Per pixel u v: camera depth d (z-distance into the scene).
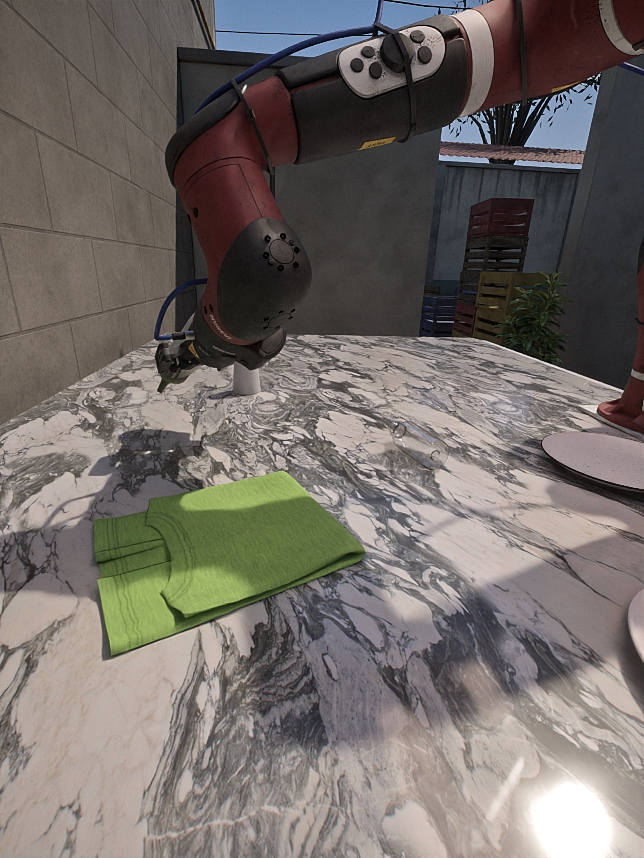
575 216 3.774
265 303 0.379
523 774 0.228
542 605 0.347
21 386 0.832
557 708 0.264
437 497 0.509
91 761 0.228
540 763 0.234
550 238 8.665
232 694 0.266
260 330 0.419
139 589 0.343
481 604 0.346
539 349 2.994
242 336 0.432
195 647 0.298
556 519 0.471
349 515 0.465
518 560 0.401
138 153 1.494
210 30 2.921
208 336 0.471
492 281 3.341
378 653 0.298
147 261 1.594
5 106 0.782
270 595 0.346
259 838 0.199
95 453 0.594
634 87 3.128
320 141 0.406
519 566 0.393
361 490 0.519
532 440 0.695
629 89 3.174
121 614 0.318
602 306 3.460
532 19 0.397
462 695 0.271
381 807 0.212
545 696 0.272
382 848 0.197
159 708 0.256
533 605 0.347
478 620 0.330
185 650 0.296
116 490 0.500
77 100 1.054
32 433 0.655
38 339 0.890
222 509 0.452
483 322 3.546
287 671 0.283
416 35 0.385
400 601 0.346
